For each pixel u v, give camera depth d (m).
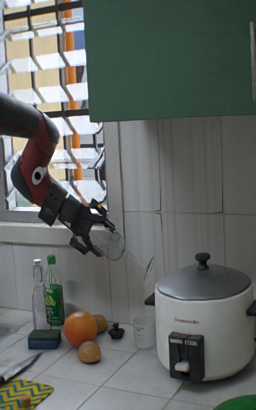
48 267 1.995
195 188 1.699
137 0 1.378
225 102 1.313
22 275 2.056
